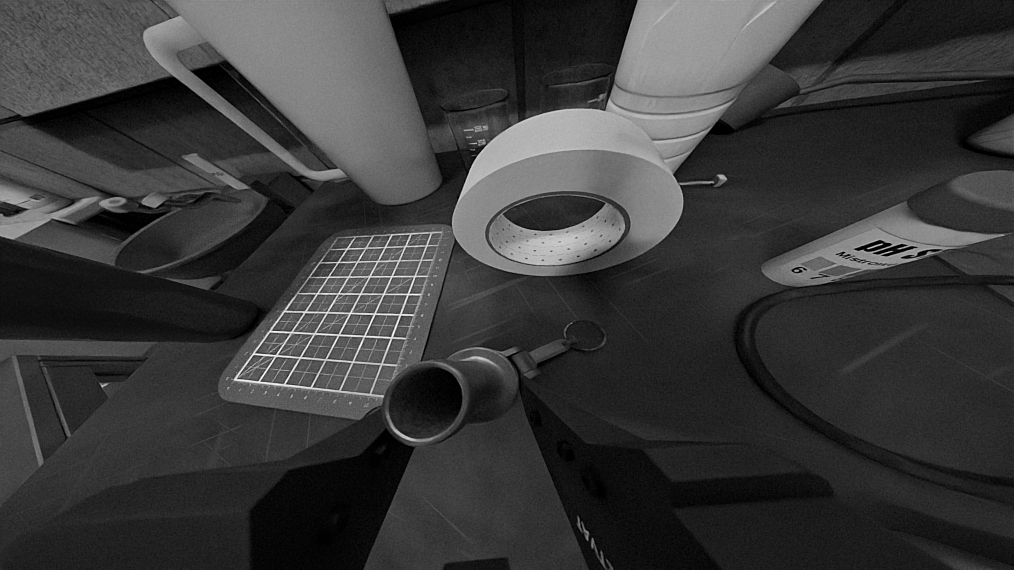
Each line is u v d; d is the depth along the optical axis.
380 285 0.201
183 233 0.461
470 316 0.169
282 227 0.300
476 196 0.098
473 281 0.189
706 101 0.123
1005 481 0.086
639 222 0.104
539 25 0.252
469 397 0.055
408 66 0.296
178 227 0.455
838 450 0.098
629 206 0.095
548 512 0.101
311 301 0.204
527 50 0.273
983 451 0.091
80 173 0.540
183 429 0.154
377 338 0.168
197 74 0.324
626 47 0.123
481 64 0.289
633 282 0.163
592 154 0.073
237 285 0.240
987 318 0.116
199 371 0.181
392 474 0.064
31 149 0.478
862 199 0.173
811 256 0.124
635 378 0.127
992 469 0.088
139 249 0.405
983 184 0.080
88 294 0.121
